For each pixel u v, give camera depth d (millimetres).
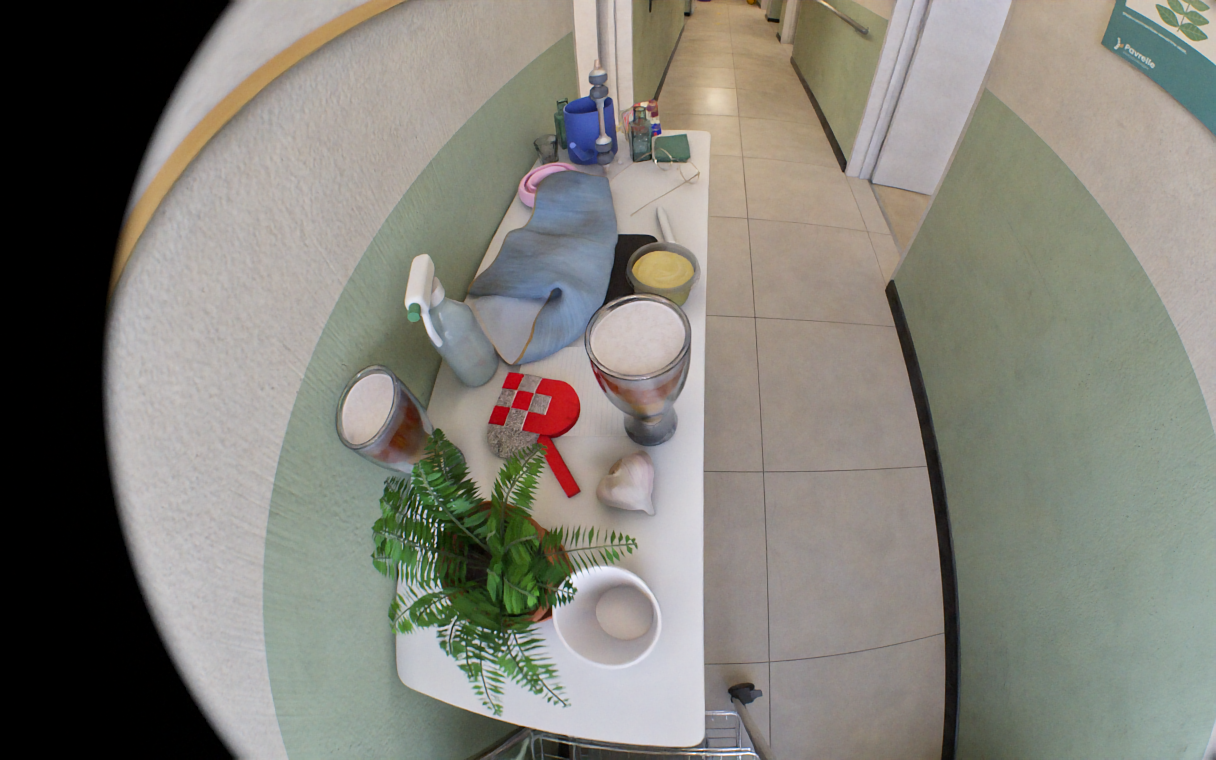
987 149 937
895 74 1575
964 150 1055
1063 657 542
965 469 1127
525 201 657
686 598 394
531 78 642
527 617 268
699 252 638
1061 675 522
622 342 343
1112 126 453
